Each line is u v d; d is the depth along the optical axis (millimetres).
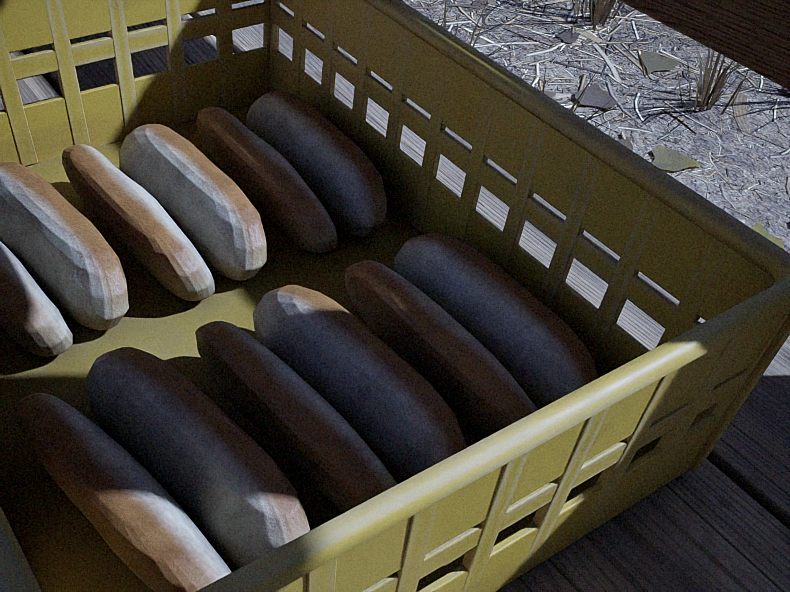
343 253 574
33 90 707
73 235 503
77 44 603
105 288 491
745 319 364
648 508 454
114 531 372
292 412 419
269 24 675
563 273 501
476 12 1565
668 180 431
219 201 537
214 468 398
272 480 394
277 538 385
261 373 435
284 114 613
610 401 330
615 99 1374
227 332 457
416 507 291
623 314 558
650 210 442
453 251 513
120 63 624
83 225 510
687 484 467
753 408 508
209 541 406
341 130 638
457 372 449
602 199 465
